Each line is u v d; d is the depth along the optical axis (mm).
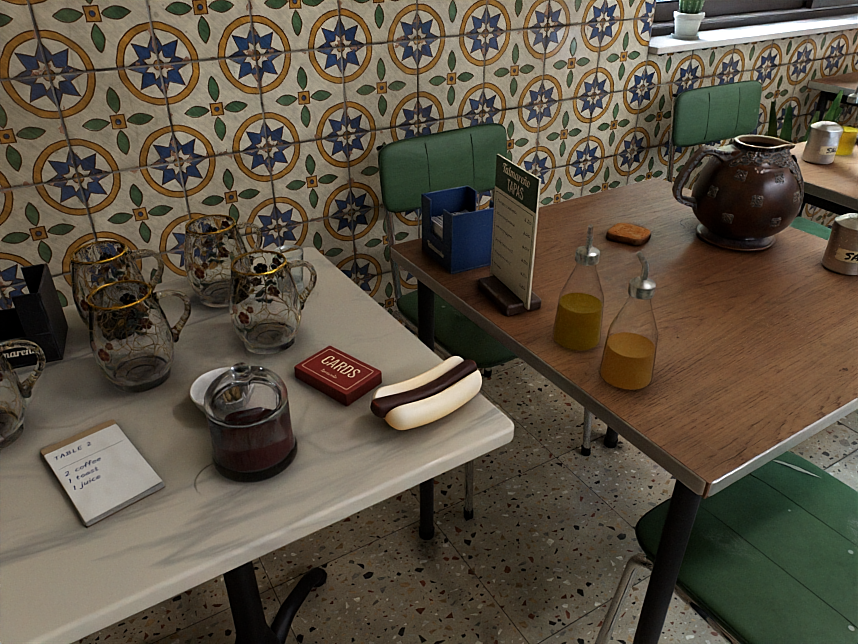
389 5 1528
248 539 646
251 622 1104
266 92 1474
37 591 597
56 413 810
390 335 959
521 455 1812
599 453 1818
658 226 1279
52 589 598
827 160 1587
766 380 856
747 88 2053
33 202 1335
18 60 1218
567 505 1659
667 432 771
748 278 1096
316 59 1498
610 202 1386
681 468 728
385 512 1640
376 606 1417
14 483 710
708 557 978
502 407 1988
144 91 1348
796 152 1674
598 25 1859
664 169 2279
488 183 1689
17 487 705
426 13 1583
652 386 846
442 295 1084
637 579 1474
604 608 1412
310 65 1497
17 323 948
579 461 1792
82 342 944
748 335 948
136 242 1475
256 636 1125
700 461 730
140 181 1422
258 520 666
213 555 630
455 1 1607
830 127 1555
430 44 1624
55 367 892
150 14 1293
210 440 768
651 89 2077
